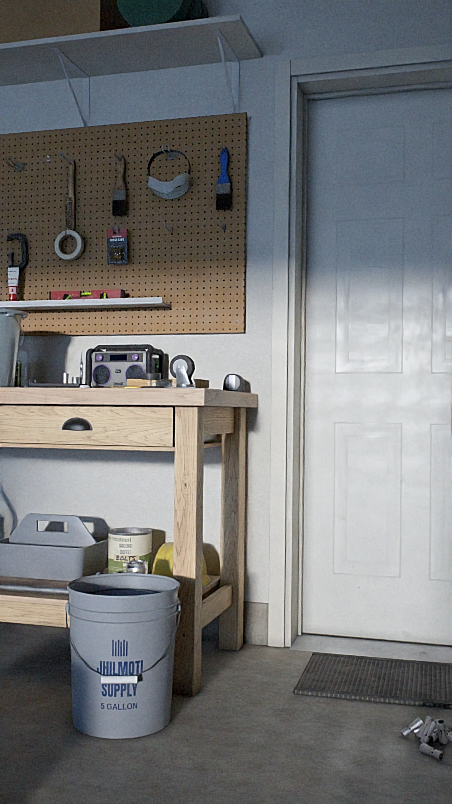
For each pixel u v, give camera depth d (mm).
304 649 2926
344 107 3099
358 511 3051
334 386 3088
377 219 3054
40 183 3238
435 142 3002
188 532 2444
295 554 3025
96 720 2117
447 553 2962
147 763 1966
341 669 2670
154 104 3141
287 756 2016
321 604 3085
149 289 3104
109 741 2093
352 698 2422
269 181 3012
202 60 3052
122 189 3113
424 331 3002
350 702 2398
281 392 2968
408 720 2263
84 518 3186
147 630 2124
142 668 2120
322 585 3085
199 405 2398
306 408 3115
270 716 2279
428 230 3006
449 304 2977
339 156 3097
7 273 3270
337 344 3085
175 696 2430
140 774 1906
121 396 2463
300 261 3074
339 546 3070
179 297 3071
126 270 3131
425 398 2997
